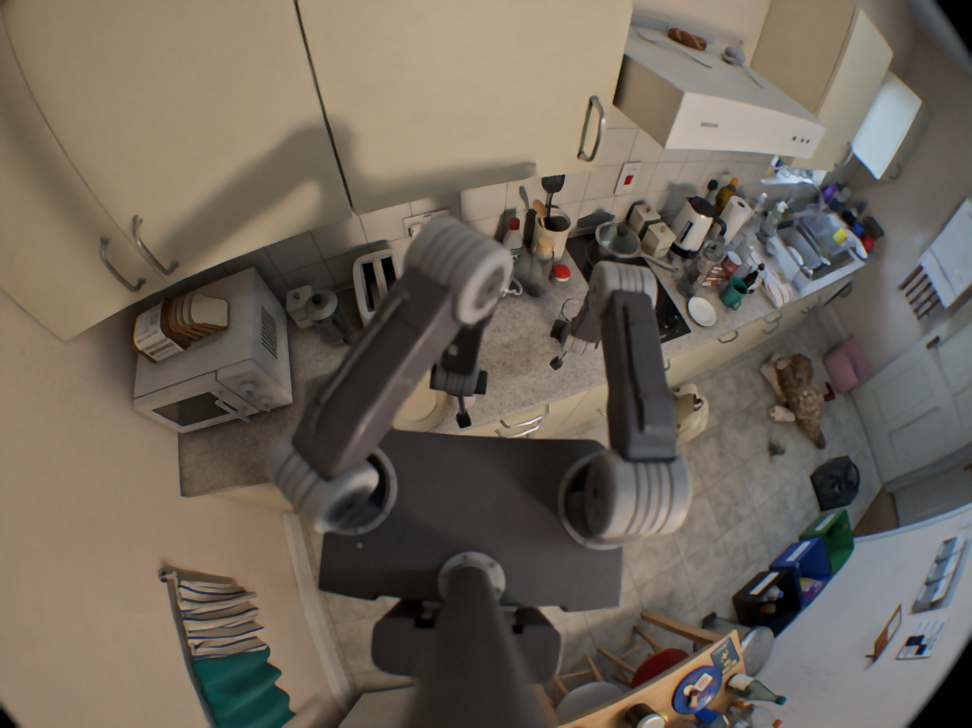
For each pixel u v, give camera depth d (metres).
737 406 1.888
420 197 0.631
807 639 0.771
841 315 1.946
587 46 0.426
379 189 0.587
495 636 0.142
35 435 0.377
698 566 1.468
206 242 0.534
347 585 0.421
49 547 0.305
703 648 0.788
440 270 0.340
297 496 0.346
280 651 0.964
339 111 0.437
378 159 0.533
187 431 0.954
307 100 0.403
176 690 0.413
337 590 0.417
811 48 0.451
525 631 0.337
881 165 0.897
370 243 1.095
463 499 0.481
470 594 0.239
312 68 0.380
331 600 1.472
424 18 0.347
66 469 0.449
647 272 0.476
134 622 0.441
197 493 0.883
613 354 0.443
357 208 0.606
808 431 1.677
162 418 0.837
